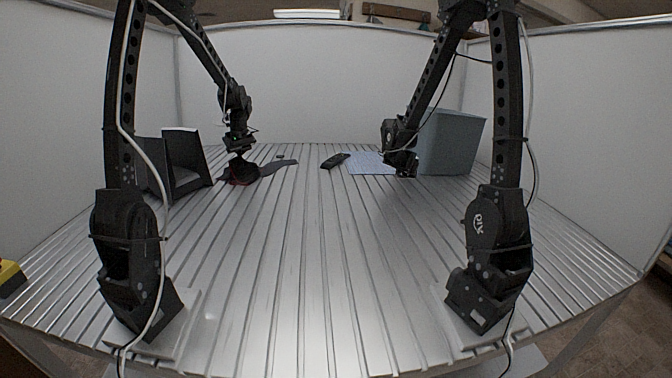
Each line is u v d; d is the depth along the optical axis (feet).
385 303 1.275
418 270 1.528
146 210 0.888
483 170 3.655
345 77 4.183
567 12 4.466
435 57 1.437
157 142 1.977
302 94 4.238
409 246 1.771
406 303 1.273
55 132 1.430
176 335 0.907
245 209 2.199
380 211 2.340
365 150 4.327
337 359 0.957
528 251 0.982
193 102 4.026
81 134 1.792
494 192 0.985
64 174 1.592
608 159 1.645
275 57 3.896
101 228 0.759
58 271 1.078
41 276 0.984
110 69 0.698
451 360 0.952
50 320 0.747
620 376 2.003
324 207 2.284
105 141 0.752
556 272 1.414
